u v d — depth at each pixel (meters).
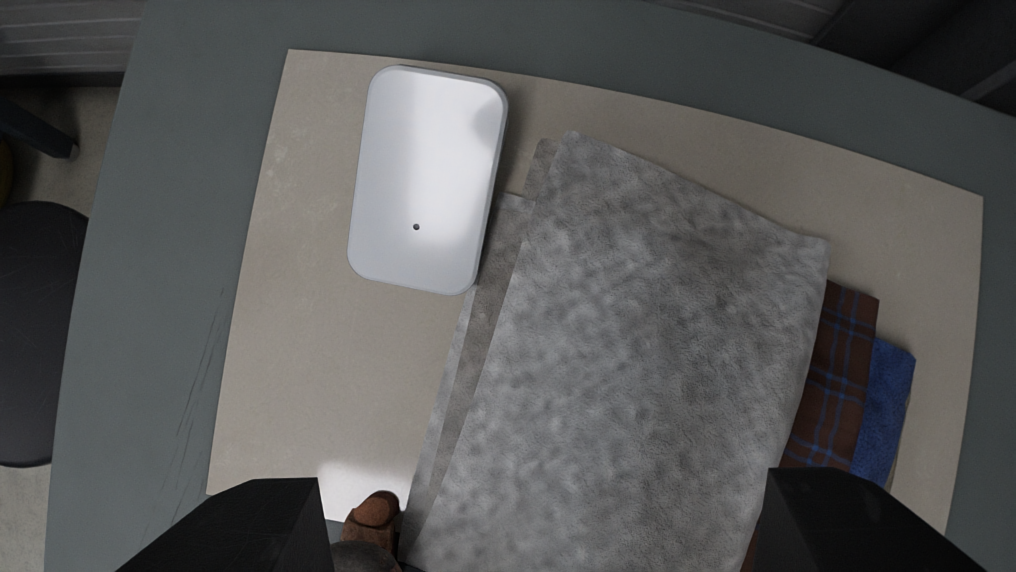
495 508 0.343
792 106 0.349
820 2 0.627
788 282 0.325
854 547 0.080
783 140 0.348
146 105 0.371
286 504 0.100
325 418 0.368
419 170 0.317
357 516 0.346
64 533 0.383
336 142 0.363
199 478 0.376
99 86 1.234
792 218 0.349
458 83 0.297
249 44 0.366
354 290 0.365
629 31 0.353
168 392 0.376
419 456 0.361
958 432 0.347
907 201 0.344
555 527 0.322
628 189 0.348
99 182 0.374
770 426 0.306
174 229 0.372
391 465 0.367
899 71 0.650
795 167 0.348
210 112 0.369
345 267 0.365
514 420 0.344
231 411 0.371
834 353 0.326
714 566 0.311
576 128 0.355
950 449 0.348
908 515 0.084
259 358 0.369
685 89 0.353
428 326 0.363
